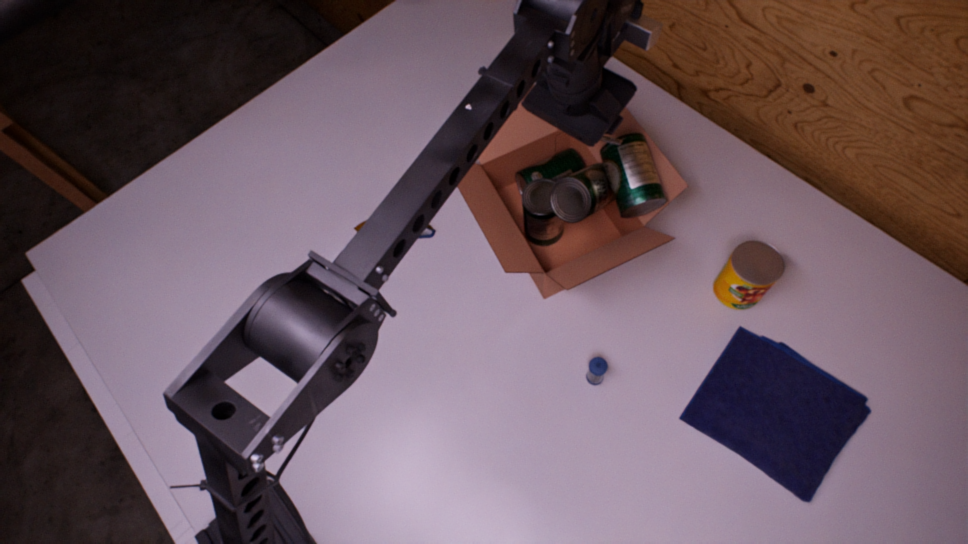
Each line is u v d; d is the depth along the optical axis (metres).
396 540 0.841
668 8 1.053
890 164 0.923
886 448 0.833
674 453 0.856
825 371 0.876
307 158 1.163
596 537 0.818
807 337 0.912
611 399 0.899
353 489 0.878
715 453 0.851
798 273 0.959
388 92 1.219
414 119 1.181
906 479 0.814
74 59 2.618
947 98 0.793
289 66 2.475
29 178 2.338
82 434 1.851
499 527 0.836
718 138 1.089
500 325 0.969
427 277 1.021
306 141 1.183
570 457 0.868
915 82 0.811
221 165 1.176
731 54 1.014
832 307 0.929
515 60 0.516
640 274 0.985
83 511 1.747
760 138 1.090
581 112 0.692
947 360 0.877
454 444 0.892
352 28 2.379
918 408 0.852
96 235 1.130
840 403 0.849
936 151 0.853
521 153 1.016
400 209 0.468
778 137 1.056
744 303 0.915
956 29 0.732
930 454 0.824
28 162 1.479
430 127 1.168
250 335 0.429
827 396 0.855
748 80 1.023
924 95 0.813
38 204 2.276
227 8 2.672
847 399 0.851
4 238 2.219
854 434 0.845
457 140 0.489
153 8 2.720
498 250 0.850
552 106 0.713
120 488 1.766
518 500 0.849
